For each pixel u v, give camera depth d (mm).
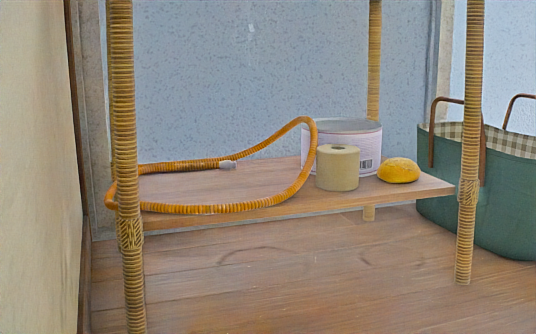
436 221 1133
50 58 620
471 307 789
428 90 1302
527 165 884
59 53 769
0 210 267
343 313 783
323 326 748
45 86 542
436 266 939
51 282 444
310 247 1034
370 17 1046
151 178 902
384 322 755
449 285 864
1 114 292
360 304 809
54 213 526
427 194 828
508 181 918
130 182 645
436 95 1271
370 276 905
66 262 599
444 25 1229
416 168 862
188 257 990
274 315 780
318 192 815
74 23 960
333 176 811
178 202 770
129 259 667
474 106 788
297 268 941
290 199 782
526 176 890
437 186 841
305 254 1002
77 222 859
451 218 1079
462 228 842
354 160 811
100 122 1068
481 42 765
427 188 831
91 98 1050
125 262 668
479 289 846
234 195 803
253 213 738
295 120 953
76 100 987
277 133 991
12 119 328
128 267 670
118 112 623
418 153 1180
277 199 752
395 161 867
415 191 819
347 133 876
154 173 935
